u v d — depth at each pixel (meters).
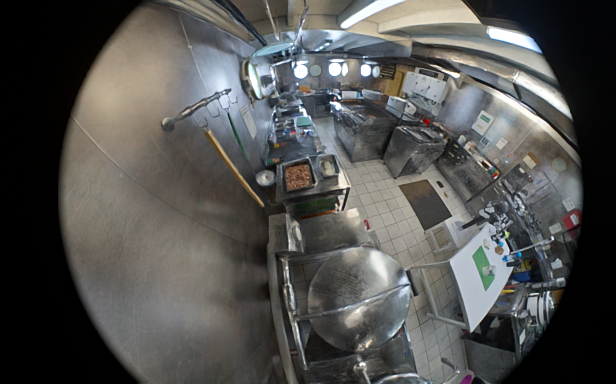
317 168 1.007
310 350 0.401
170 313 0.099
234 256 0.465
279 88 3.144
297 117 1.955
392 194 1.965
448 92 1.583
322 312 0.410
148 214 0.139
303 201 0.971
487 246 0.608
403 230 1.574
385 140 2.062
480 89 0.845
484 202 1.195
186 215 0.268
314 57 2.578
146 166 0.139
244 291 0.434
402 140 1.678
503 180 0.906
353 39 1.232
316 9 0.497
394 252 1.406
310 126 1.667
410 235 1.516
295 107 2.306
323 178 0.928
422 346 0.580
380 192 2.002
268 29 0.651
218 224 0.421
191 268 0.228
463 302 0.437
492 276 0.435
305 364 0.264
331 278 0.540
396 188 2.036
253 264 0.606
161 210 0.179
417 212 1.719
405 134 1.568
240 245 0.542
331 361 0.297
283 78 2.972
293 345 0.586
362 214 1.781
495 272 0.392
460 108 1.482
